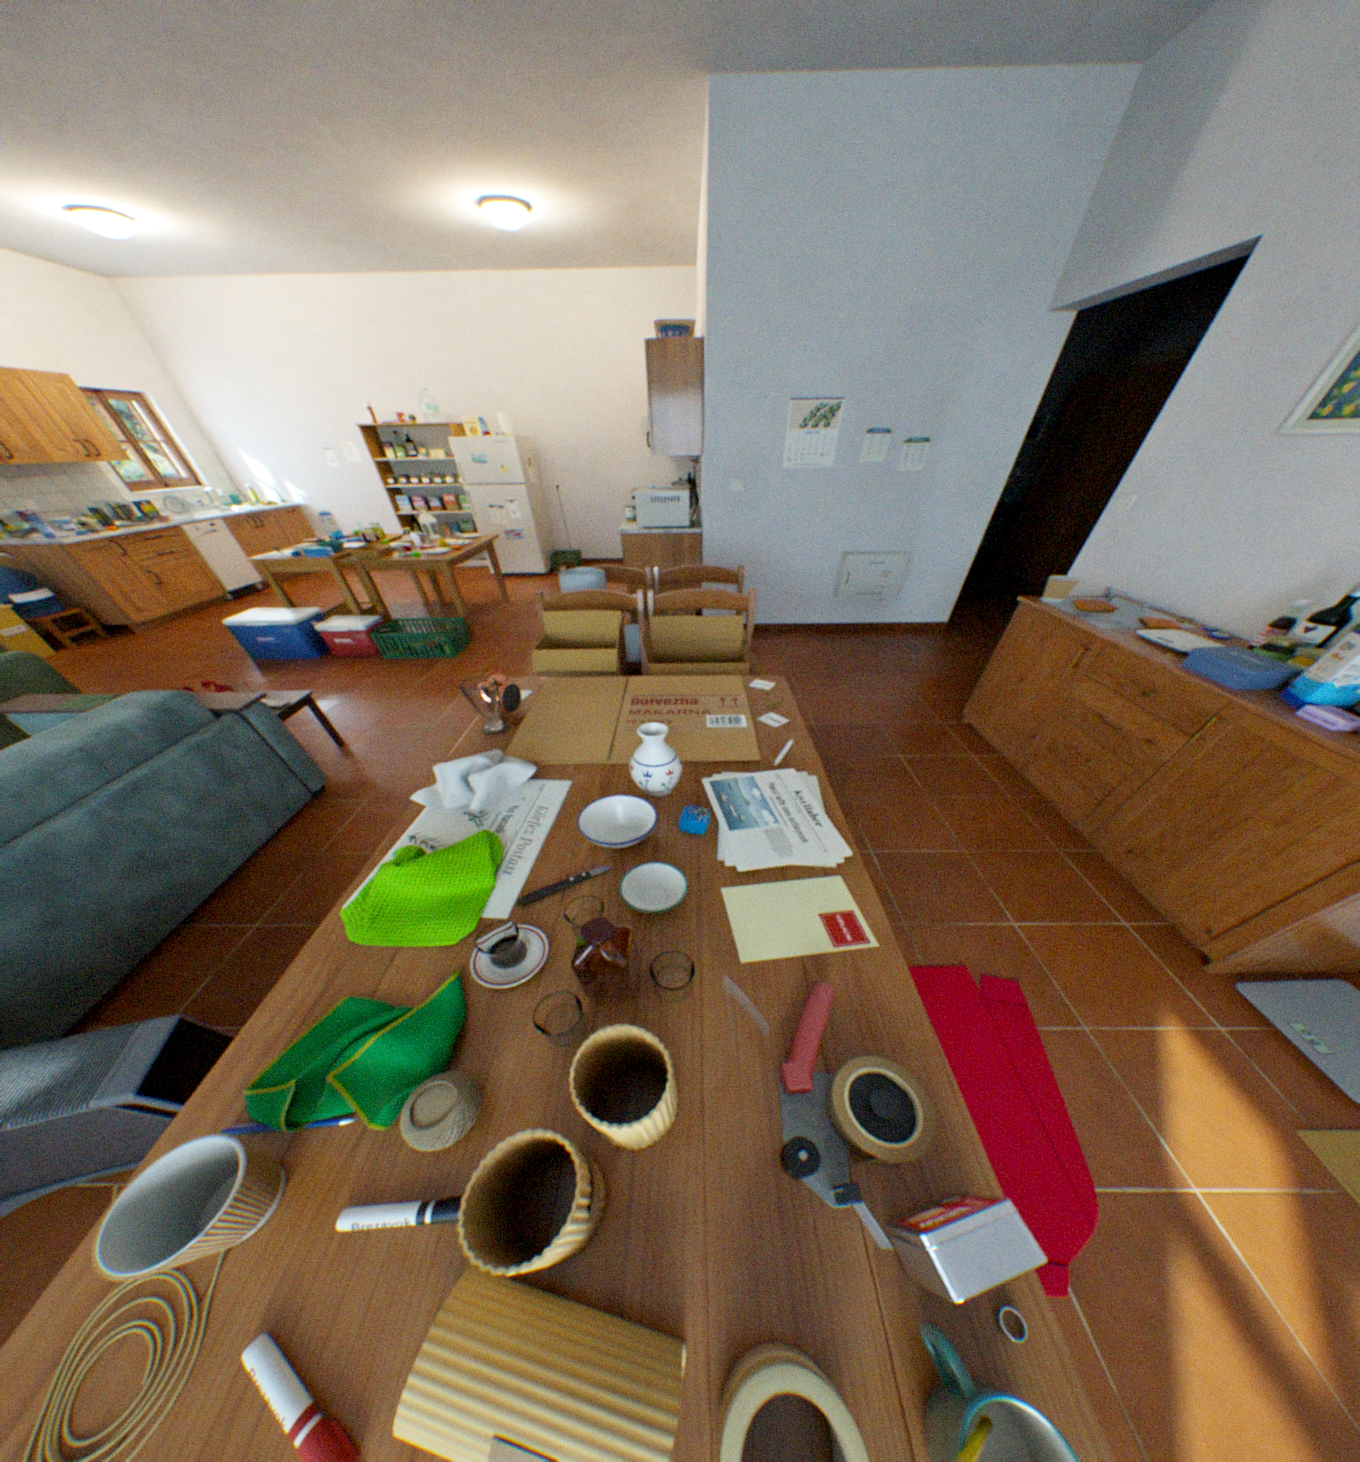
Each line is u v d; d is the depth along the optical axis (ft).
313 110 7.000
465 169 8.564
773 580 11.479
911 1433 1.235
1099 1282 2.807
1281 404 4.914
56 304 12.626
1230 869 4.163
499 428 16.293
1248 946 4.016
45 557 11.408
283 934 4.880
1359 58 4.318
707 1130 1.781
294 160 8.217
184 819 4.883
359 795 6.801
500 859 2.886
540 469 17.177
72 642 11.950
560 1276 1.474
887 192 7.146
